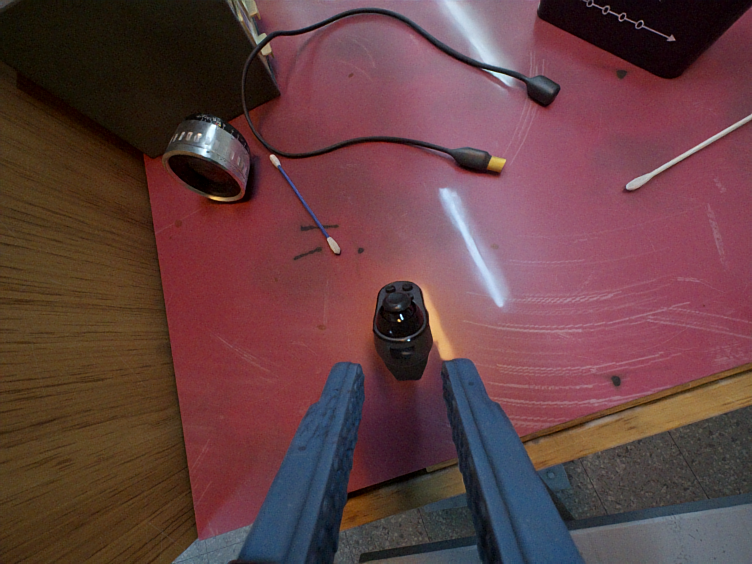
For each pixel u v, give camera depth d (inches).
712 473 29.74
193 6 6.35
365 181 7.73
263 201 8.26
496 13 8.09
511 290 6.35
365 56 8.70
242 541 37.50
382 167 7.72
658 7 5.93
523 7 7.95
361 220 7.49
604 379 5.63
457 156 6.98
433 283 6.74
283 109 8.89
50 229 6.15
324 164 8.12
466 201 7.02
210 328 7.68
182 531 6.33
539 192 6.71
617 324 5.80
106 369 6.13
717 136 6.02
